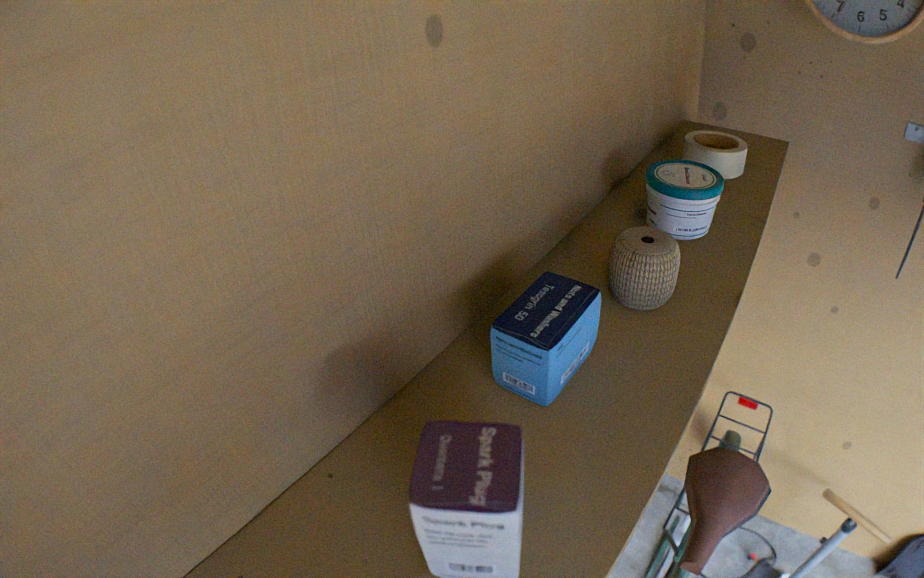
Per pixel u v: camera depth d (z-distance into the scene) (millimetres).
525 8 426
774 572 1369
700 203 566
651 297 483
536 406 415
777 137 1003
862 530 1278
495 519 231
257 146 266
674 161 632
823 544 1083
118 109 197
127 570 257
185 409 273
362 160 333
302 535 328
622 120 700
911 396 1006
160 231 234
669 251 467
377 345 405
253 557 312
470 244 470
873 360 1057
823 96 885
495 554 258
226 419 301
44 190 180
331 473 374
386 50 317
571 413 403
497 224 499
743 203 672
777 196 1070
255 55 246
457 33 366
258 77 252
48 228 186
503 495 235
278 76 261
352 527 332
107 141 198
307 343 342
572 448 374
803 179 1005
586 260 590
